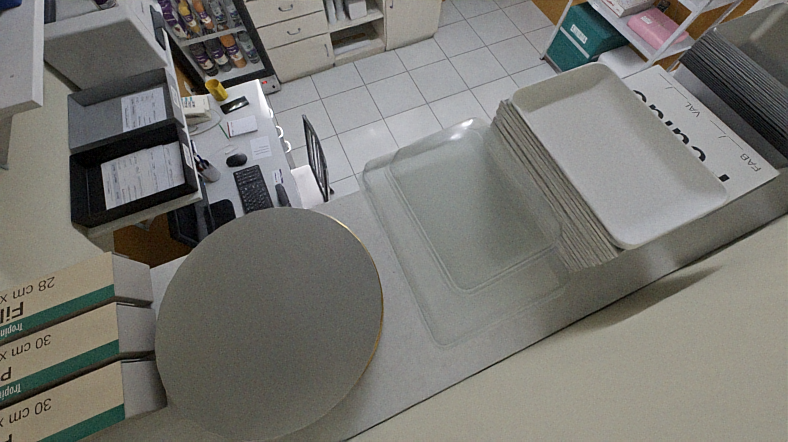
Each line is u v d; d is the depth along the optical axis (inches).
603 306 13.98
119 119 40.56
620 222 11.30
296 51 98.12
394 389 12.65
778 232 12.79
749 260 10.76
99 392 10.71
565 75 13.40
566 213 12.22
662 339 7.58
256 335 12.19
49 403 10.57
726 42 15.33
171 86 41.00
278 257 13.44
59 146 35.50
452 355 13.16
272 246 13.63
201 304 12.65
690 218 10.68
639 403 5.35
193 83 94.05
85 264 12.47
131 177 37.01
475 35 118.33
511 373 10.70
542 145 12.10
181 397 11.35
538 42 116.96
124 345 11.53
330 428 12.11
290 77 107.55
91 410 10.49
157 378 12.42
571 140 12.73
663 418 4.67
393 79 109.27
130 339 11.90
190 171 36.31
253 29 84.46
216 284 12.97
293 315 12.50
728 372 5.04
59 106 37.91
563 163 12.25
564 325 13.65
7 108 20.47
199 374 11.65
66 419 10.39
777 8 16.59
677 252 14.99
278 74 102.60
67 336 11.41
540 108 13.39
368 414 12.30
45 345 11.29
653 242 15.18
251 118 63.98
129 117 40.62
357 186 92.36
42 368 10.99
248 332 12.24
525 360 11.51
